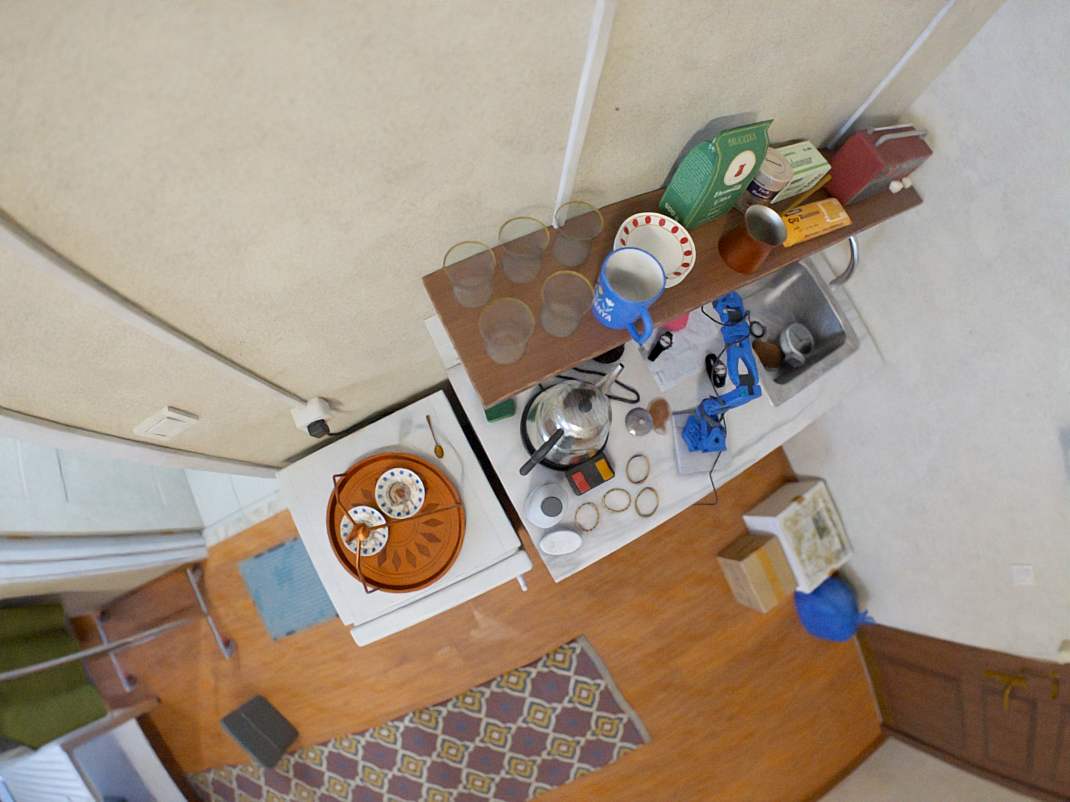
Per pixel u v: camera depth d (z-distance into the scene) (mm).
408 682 1635
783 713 1714
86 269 242
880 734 1688
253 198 317
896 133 556
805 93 536
